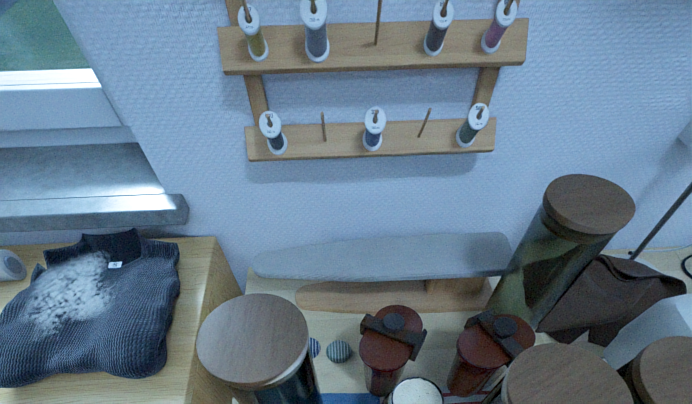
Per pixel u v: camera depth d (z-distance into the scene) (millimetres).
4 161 609
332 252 575
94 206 549
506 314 484
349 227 649
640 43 427
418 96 463
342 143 481
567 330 623
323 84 444
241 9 342
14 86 544
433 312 645
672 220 684
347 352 589
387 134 480
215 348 280
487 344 454
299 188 572
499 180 582
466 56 396
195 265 595
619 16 403
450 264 561
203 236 630
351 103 466
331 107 468
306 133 475
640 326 439
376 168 549
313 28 344
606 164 568
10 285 574
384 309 487
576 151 545
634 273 640
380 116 430
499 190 599
